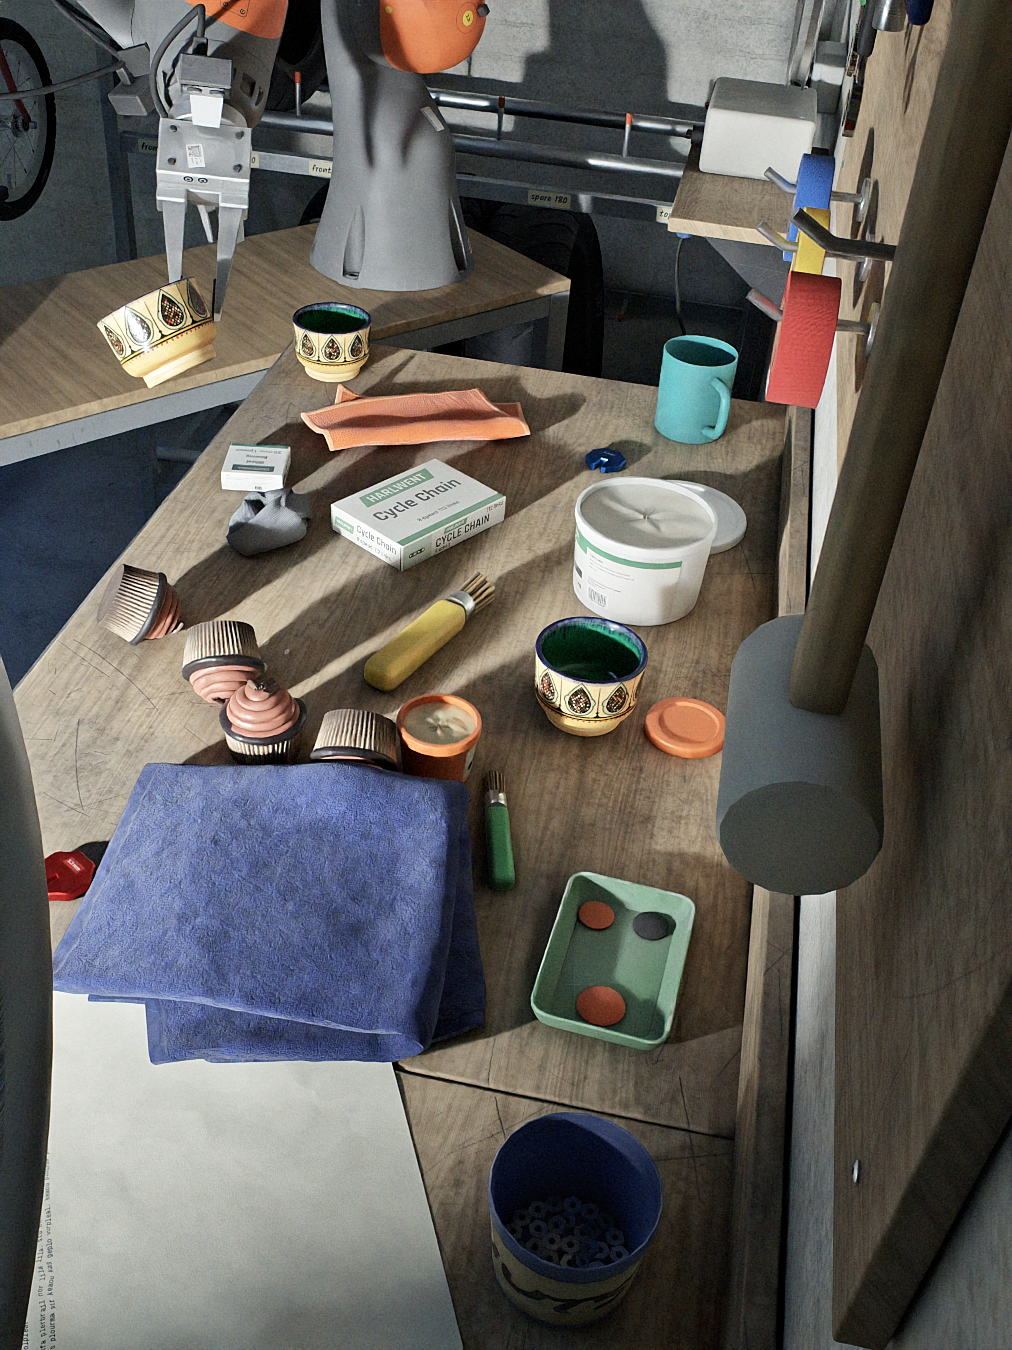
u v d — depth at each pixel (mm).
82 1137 762
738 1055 840
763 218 1678
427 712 1016
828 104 1936
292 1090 796
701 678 1145
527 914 921
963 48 326
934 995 386
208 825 922
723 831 447
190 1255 711
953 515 483
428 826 916
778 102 1804
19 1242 435
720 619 1216
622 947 899
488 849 952
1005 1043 334
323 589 1210
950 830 403
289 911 866
